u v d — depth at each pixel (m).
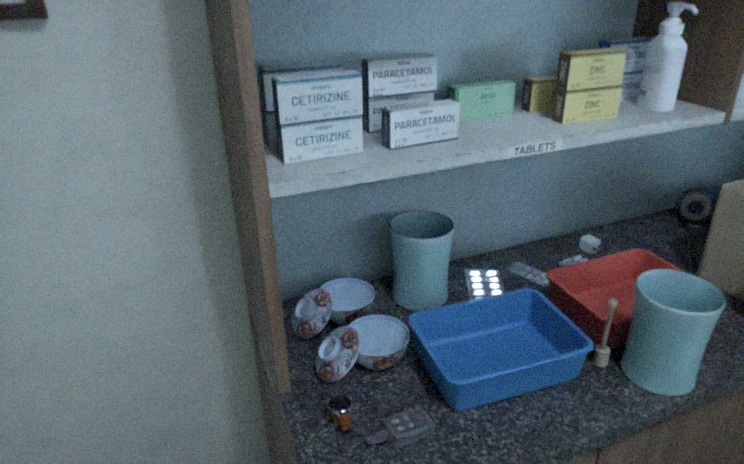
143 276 0.832
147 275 0.834
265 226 0.621
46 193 0.731
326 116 0.651
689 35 0.888
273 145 0.712
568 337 0.766
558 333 0.787
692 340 0.673
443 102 0.720
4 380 0.813
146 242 0.813
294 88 0.622
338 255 0.935
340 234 0.919
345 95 0.650
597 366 0.771
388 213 0.940
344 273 0.955
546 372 0.711
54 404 0.860
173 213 0.811
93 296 0.814
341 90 0.645
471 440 0.656
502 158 0.716
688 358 0.689
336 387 0.740
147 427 0.946
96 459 0.931
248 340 0.955
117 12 0.679
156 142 0.761
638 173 1.151
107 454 0.936
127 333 0.860
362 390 0.734
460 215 1.005
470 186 0.987
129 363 0.882
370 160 0.667
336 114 0.655
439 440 0.657
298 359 0.792
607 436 0.673
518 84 0.938
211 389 0.966
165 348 0.897
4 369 0.806
